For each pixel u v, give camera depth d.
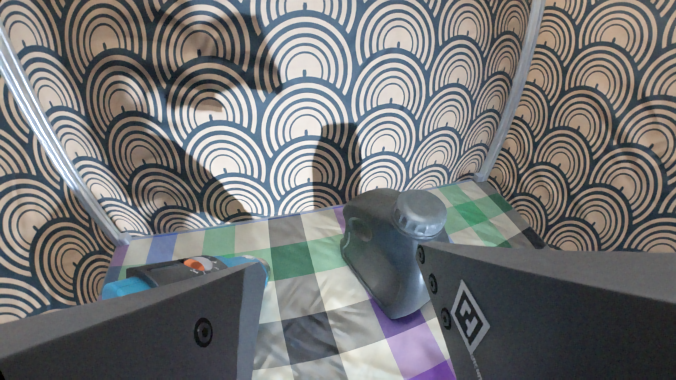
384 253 0.203
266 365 0.188
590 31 0.168
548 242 0.331
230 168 0.289
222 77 0.212
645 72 0.113
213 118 0.237
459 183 0.479
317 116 0.286
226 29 0.179
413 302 0.193
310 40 0.219
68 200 0.166
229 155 0.276
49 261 0.117
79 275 0.161
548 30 0.238
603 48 0.160
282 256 0.311
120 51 0.136
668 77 0.087
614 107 0.173
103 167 0.200
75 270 0.156
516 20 0.254
